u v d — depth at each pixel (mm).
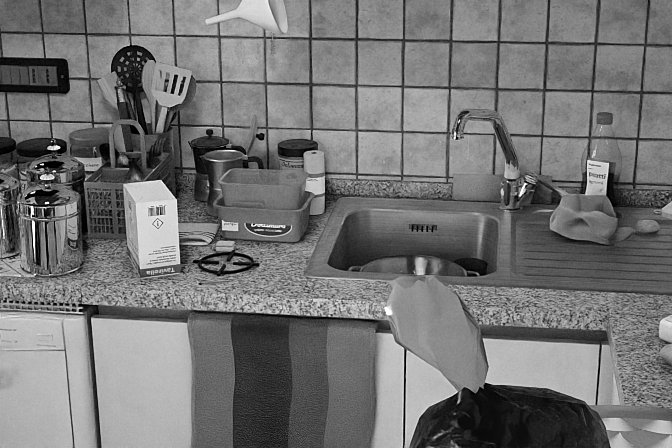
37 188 2218
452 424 718
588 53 2547
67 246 2229
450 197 2675
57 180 2390
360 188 2699
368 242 2623
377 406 2200
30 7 2689
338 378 2184
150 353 2231
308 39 2625
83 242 2415
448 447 716
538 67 2571
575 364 2116
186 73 2568
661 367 1851
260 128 2709
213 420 2254
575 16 2524
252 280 2210
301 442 2241
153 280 2213
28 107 2769
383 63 2616
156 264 2221
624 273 2247
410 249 2616
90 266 2285
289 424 2233
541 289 2160
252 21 2317
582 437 727
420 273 2581
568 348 2108
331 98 2659
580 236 2391
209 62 2672
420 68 2608
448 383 2164
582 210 2450
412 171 2689
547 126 2611
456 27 2568
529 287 2166
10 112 2780
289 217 2375
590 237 2382
